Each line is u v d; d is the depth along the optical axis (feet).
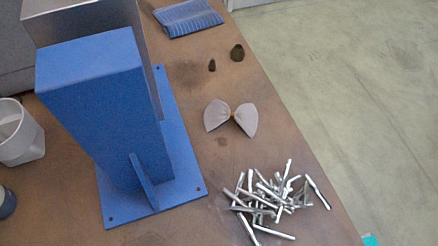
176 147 1.803
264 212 1.503
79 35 0.958
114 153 1.150
